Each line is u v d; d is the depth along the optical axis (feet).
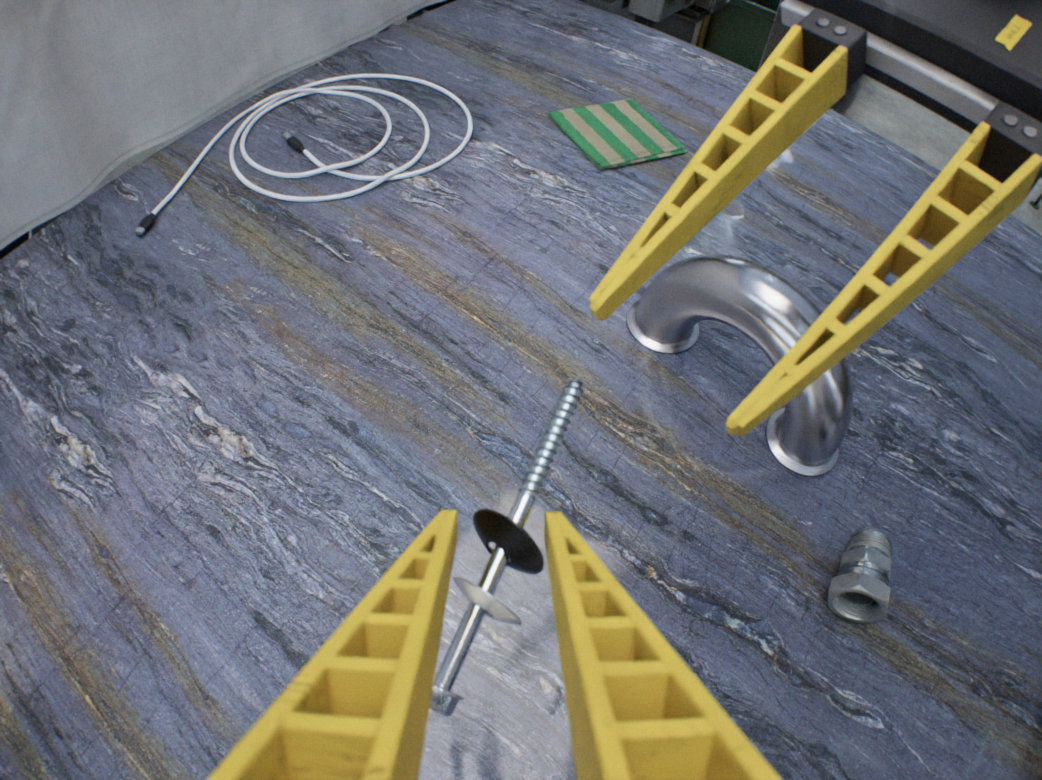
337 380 1.615
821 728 1.223
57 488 1.363
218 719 1.136
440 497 1.463
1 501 1.321
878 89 9.261
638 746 0.241
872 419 1.696
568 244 1.966
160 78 1.965
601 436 1.591
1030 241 2.327
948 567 1.455
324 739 0.236
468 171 2.132
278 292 1.764
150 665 1.174
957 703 1.255
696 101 2.555
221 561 1.323
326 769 0.238
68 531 1.308
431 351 1.691
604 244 1.980
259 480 1.441
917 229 0.510
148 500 1.380
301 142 2.129
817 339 0.499
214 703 1.153
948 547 1.487
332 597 1.309
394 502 1.445
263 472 1.453
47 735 1.051
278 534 1.373
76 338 1.616
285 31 2.312
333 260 1.849
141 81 1.917
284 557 1.346
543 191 2.102
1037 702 1.255
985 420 1.736
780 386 0.497
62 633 1.176
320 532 1.387
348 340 1.689
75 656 1.154
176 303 1.714
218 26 2.044
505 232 1.972
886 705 1.254
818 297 1.946
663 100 2.528
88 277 1.747
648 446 1.586
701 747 0.243
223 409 1.537
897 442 1.659
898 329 1.908
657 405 1.657
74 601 1.221
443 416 1.584
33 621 1.178
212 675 1.184
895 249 0.497
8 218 1.759
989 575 1.447
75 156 1.837
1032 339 1.971
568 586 0.397
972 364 1.861
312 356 1.650
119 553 1.299
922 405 1.742
